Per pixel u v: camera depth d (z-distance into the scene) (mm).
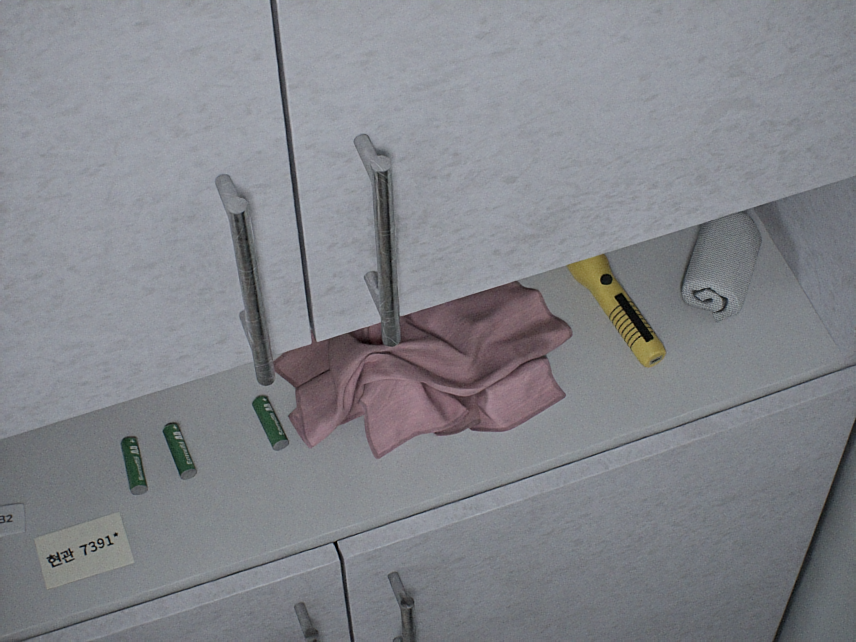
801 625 1793
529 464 1371
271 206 969
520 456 1376
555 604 1554
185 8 827
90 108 856
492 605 1505
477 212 1044
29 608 1297
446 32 909
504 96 968
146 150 896
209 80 872
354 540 1343
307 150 943
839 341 1430
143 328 1013
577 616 1595
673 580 1613
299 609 1362
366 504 1351
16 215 897
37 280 944
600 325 1454
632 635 1687
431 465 1372
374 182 921
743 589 1701
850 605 1641
